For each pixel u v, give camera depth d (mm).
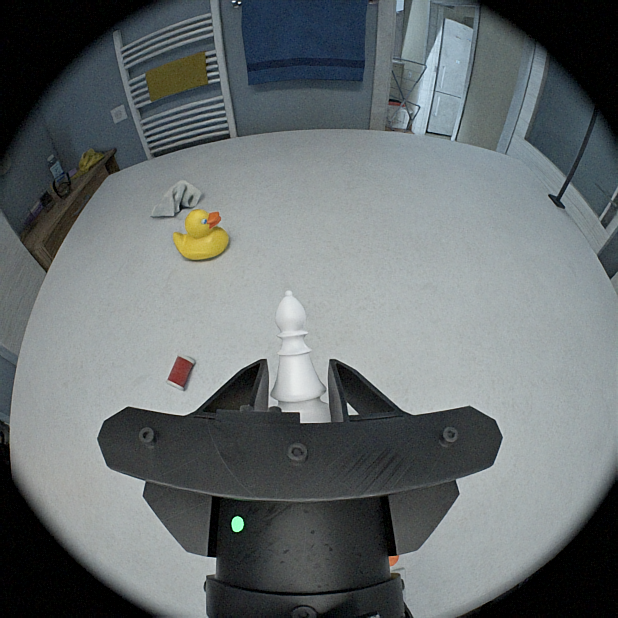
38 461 203
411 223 461
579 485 178
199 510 61
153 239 457
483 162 648
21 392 267
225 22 530
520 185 597
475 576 149
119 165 1043
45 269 678
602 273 419
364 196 502
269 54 670
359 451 55
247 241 439
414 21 1510
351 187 519
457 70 1831
